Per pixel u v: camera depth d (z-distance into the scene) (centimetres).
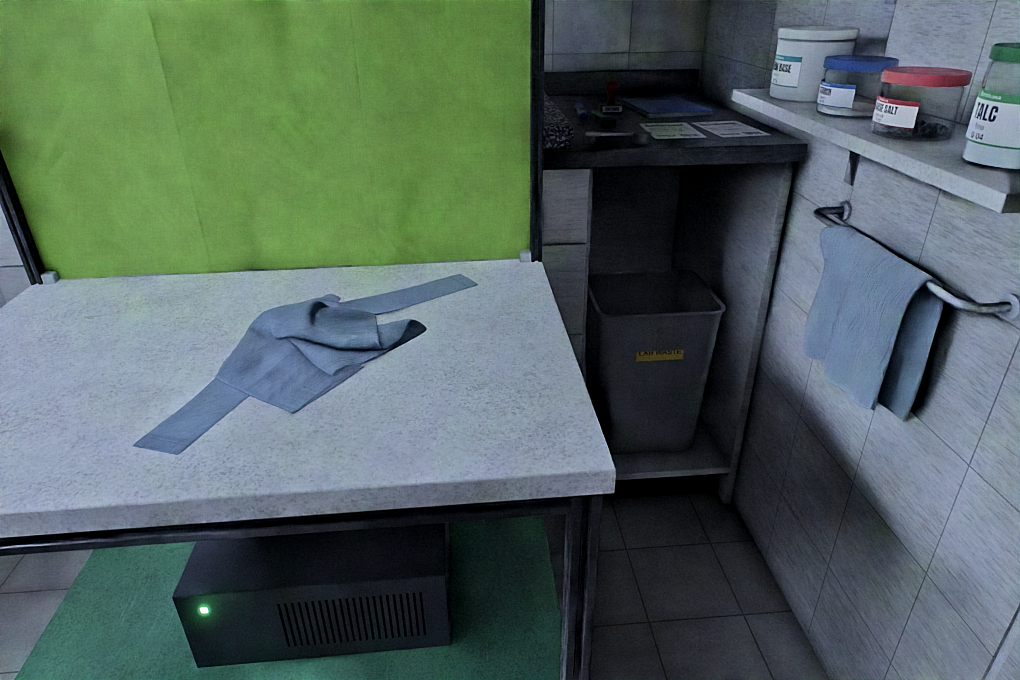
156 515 66.3
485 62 105.8
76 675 102.9
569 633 82.0
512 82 107.4
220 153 108.3
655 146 121.1
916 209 95.3
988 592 85.3
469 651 105.8
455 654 105.4
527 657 104.8
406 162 111.6
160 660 105.0
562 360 89.0
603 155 119.6
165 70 101.7
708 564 150.4
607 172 185.5
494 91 107.9
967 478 88.0
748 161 122.3
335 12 100.4
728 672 127.0
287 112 106.4
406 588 99.8
